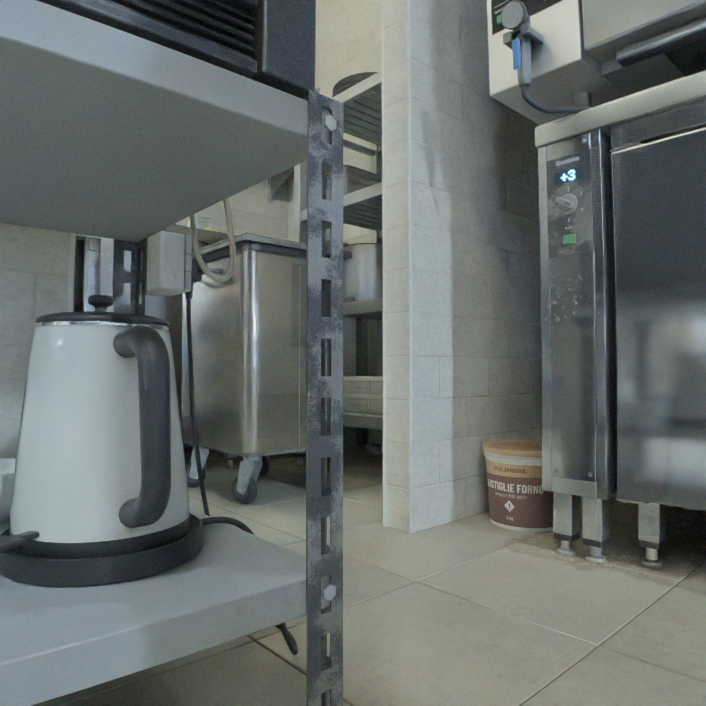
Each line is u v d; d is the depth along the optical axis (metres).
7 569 0.432
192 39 0.428
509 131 1.579
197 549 0.504
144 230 0.772
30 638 0.337
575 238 1.069
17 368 0.745
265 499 1.605
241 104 0.422
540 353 1.659
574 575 0.987
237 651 0.719
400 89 1.313
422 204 1.315
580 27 1.032
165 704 0.594
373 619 0.818
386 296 1.336
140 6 0.408
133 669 0.357
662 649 0.708
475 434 1.433
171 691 0.620
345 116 2.228
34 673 0.317
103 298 0.516
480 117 1.484
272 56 0.472
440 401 1.342
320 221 0.468
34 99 0.390
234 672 0.666
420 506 1.286
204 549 0.524
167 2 0.422
